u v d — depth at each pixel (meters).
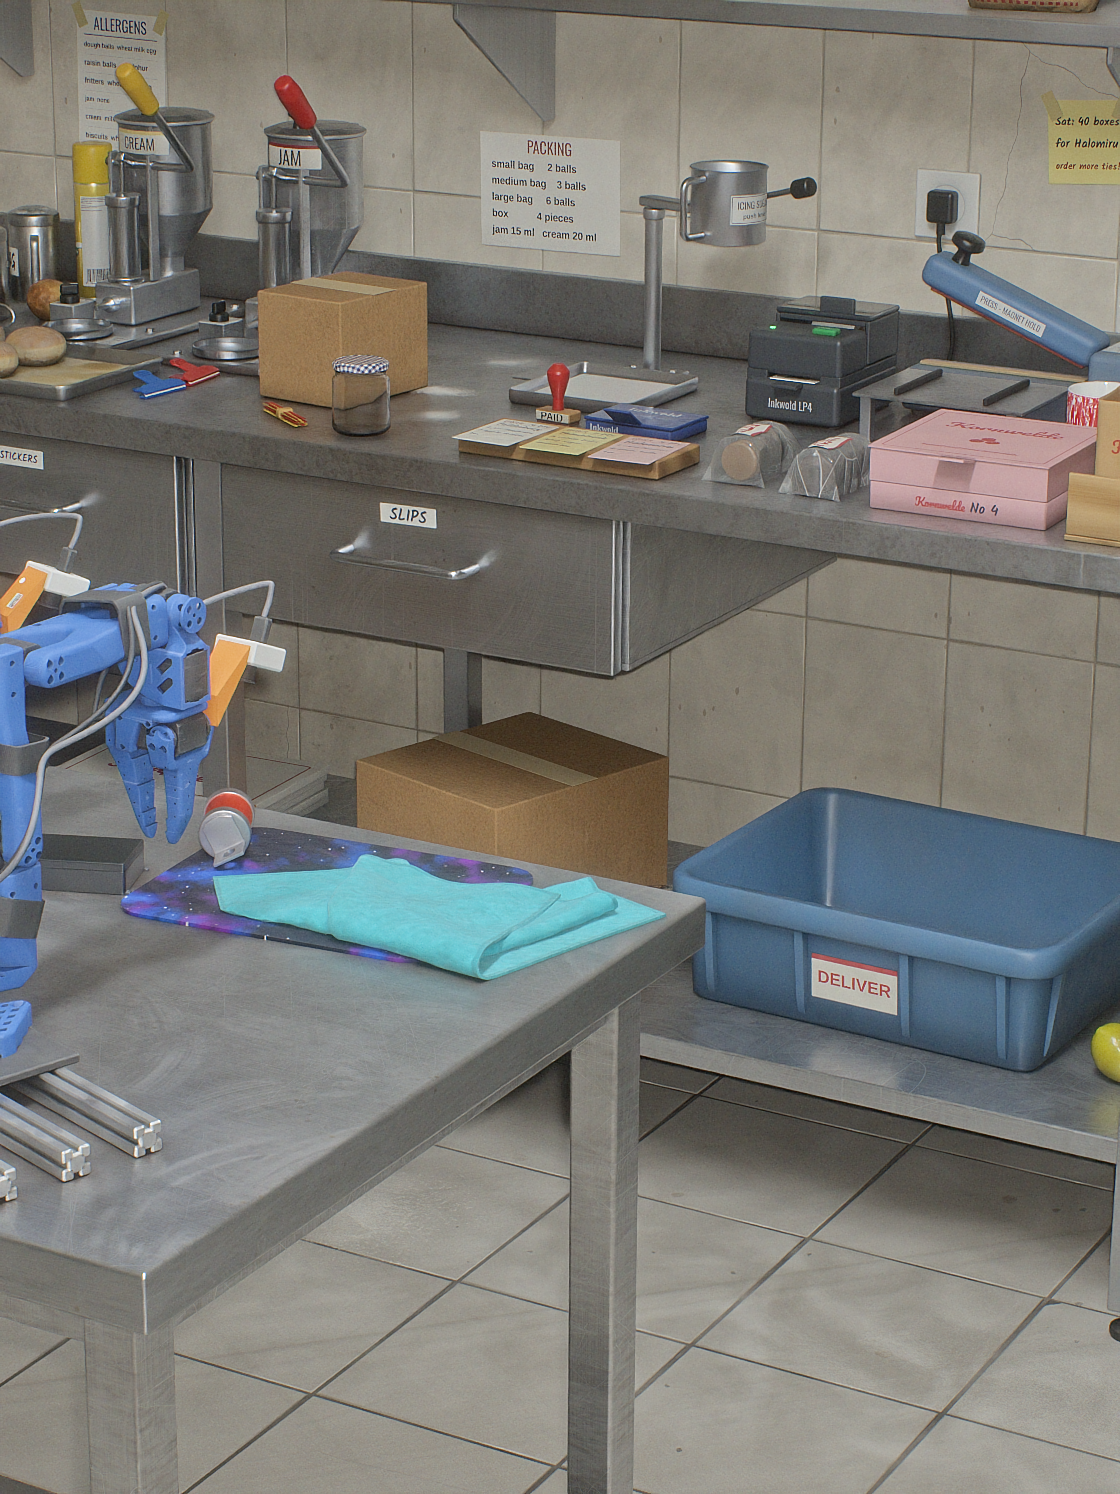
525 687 4.666
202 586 4.059
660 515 3.672
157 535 4.048
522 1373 3.642
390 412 4.029
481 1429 3.528
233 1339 3.710
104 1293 1.926
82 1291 1.934
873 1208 4.031
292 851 2.565
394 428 3.948
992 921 4.179
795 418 3.970
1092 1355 3.690
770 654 4.460
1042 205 4.102
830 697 4.433
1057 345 3.931
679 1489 3.417
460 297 4.517
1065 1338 3.727
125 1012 2.271
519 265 4.487
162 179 4.456
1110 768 4.262
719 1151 4.180
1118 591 3.432
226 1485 3.417
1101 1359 3.682
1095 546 3.457
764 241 4.071
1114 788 4.267
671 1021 3.956
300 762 4.678
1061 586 4.227
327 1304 3.790
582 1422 2.584
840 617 4.393
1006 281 3.982
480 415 4.017
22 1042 2.155
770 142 4.257
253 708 4.911
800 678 4.448
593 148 4.381
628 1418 2.596
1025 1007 3.782
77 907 2.457
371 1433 3.518
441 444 3.871
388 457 3.827
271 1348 3.692
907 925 3.815
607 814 4.199
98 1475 2.018
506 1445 3.497
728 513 3.630
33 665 2.129
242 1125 2.100
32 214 4.642
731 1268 3.880
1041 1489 3.422
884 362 4.037
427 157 4.511
